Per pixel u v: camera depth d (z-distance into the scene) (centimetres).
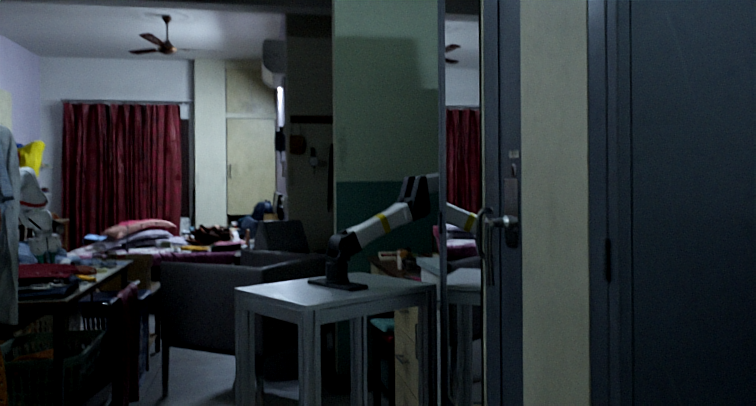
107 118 899.1
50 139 892.0
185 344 333.3
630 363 89.9
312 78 556.8
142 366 359.8
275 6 528.7
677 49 91.3
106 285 384.3
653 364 90.6
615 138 89.9
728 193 93.0
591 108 96.4
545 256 111.9
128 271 386.7
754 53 93.9
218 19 696.1
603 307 93.5
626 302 89.8
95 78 903.6
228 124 921.9
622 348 89.6
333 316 157.8
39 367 271.4
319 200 558.1
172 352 430.4
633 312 90.0
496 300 135.2
